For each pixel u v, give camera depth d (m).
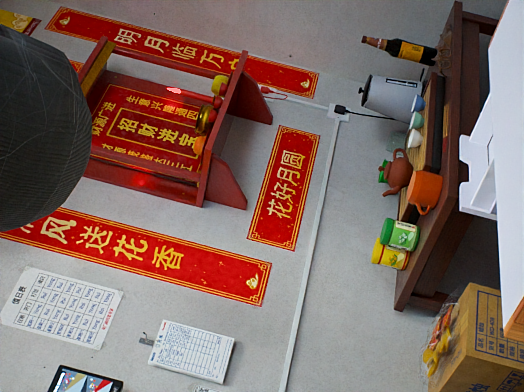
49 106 0.088
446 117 2.376
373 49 3.156
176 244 2.496
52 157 0.089
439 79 2.561
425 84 2.824
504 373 1.988
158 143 2.773
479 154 1.989
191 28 3.255
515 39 1.657
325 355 2.301
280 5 3.104
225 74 3.151
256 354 2.264
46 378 2.102
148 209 2.582
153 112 2.884
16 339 2.168
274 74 3.206
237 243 2.545
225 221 2.603
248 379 2.203
